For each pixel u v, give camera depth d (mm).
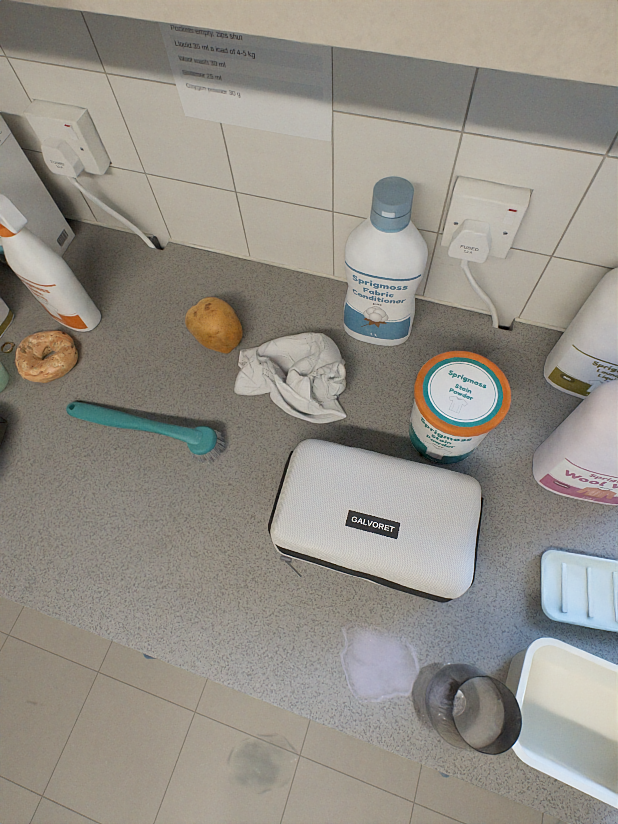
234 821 1276
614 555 639
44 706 1409
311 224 764
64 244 905
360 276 661
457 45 208
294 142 648
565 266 680
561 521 661
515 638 605
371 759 1317
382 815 1265
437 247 723
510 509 671
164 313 840
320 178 684
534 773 548
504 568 640
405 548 569
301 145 648
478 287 713
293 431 736
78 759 1351
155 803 1301
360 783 1296
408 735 569
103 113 707
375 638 613
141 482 715
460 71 512
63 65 659
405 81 537
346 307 746
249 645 617
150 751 1350
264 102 610
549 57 201
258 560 660
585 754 549
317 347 728
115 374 794
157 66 616
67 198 901
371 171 648
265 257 866
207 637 623
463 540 571
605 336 612
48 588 659
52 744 1369
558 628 607
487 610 620
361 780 1299
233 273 869
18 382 797
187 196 798
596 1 181
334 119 602
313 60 548
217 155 707
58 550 679
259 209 771
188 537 678
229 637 622
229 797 1298
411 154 609
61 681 1434
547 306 754
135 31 586
